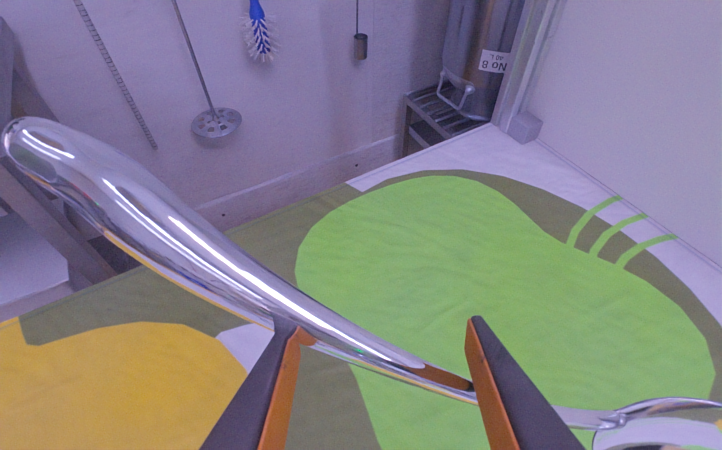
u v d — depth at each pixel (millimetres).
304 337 113
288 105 1358
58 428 397
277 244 542
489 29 1074
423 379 119
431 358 437
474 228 555
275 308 110
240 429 92
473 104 1333
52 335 461
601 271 506
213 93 1201
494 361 108
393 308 477
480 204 585
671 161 508
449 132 1340
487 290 491
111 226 113
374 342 116
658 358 433
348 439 386
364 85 1457
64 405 411
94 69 1007
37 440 390
